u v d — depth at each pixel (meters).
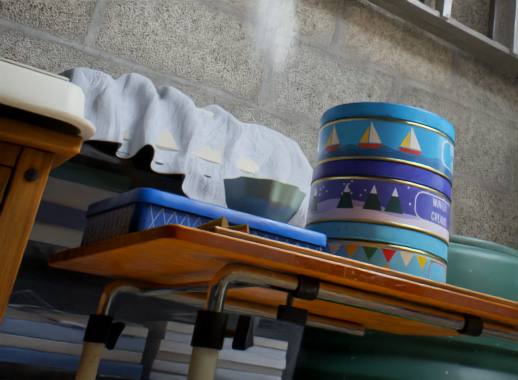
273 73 1.925
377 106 1.090
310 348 1.442
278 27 1.981
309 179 1.471
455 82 2.292
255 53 1.914
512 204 2.256
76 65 1.643
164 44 1.778
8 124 0.811
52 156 0.844
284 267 0.772
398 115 1.083
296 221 1.347
